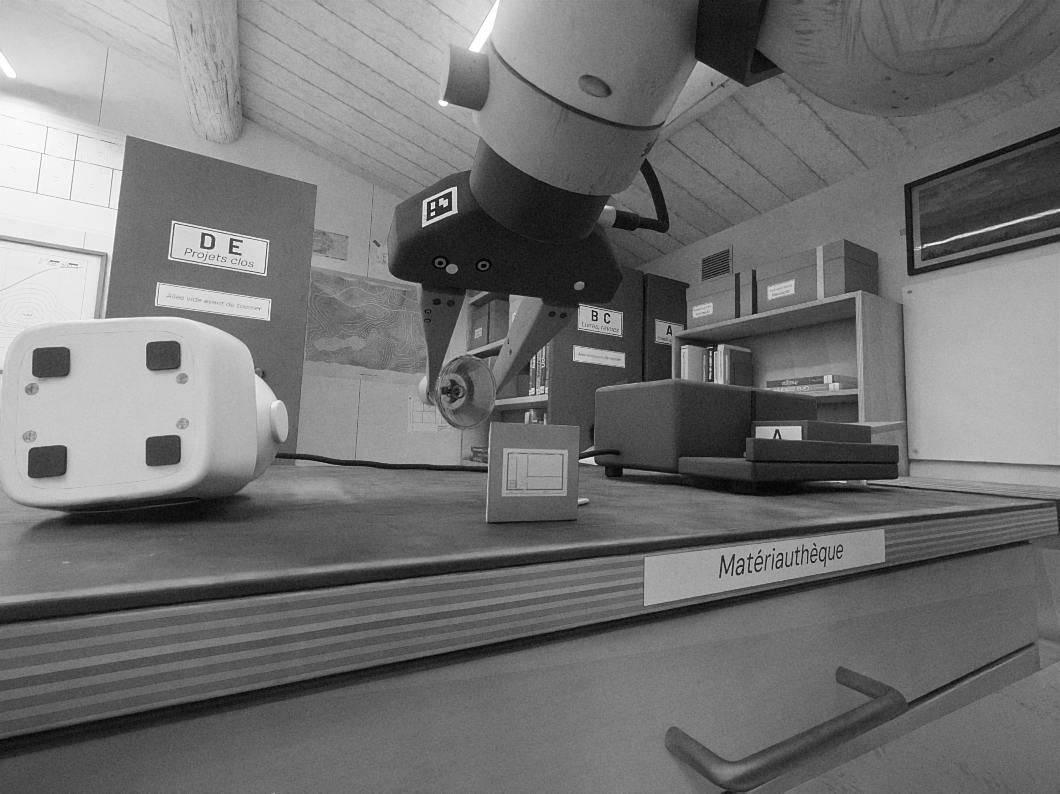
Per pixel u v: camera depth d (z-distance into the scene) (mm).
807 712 274
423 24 1732
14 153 2067
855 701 299
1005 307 1466
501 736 182
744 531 243
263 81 2218
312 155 2662
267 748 145
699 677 235
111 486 202
